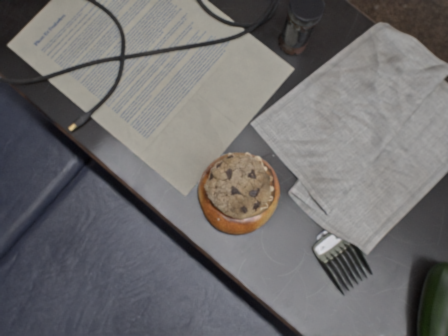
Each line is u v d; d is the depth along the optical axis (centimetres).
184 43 67.8
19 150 95.0
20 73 66.3
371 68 67.9
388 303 62.4
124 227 93.0
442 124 66.8
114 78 66.5
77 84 66.2
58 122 65.2
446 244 64.0
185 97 66.4
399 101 66.1
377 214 64.2
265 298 62.0
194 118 65.9
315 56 68.2
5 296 90.0
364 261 62.1
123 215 93.3
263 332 90.5
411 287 62.8
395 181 65.1
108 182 94.2
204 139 65.4
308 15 57.8
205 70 67.2
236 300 91.3
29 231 92.3
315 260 63.1
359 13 69.6
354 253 60.8
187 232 63.2
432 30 183.1
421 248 63.8
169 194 64.0
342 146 65.1
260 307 91.2
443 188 65.3
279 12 69.2
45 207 95.0
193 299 91.1
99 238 92.5
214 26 68.4
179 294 91.2
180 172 64.5
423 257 63.6
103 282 91.3
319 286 62.5
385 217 64.2
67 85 66.1
